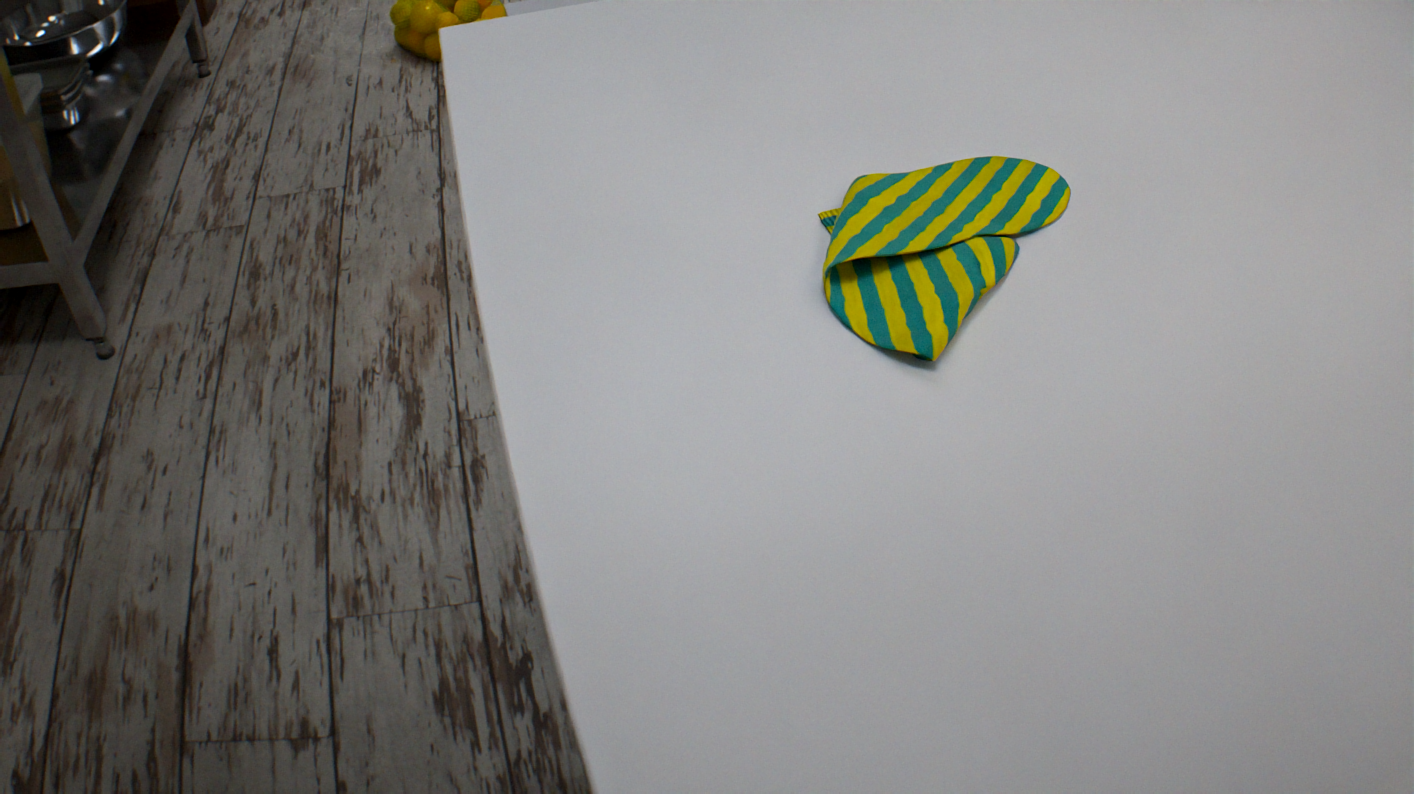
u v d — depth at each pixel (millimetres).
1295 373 391
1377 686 249
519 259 493
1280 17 702
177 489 1198
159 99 2277
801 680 283
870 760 254
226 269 1678
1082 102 611
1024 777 244
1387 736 231
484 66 684
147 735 827
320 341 1517
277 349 1493
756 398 405
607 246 502
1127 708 262
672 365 424
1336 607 282
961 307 434
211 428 1317
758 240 504
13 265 1327
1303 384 384
